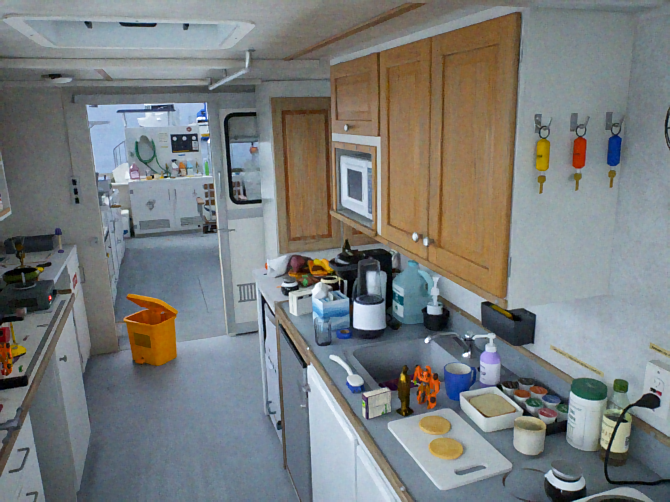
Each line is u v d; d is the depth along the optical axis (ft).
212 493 8.601
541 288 4.346
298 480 7.965
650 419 4.302
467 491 4.136
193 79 10.908
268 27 4.724
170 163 28.309
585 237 4.371
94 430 10.434
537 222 4.186
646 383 4.163
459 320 6.980
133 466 9.322
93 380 12.434
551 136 4.048
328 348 6.715
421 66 5.092
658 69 3.916
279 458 9.430
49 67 6.591
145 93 12.651
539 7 3.488
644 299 4.238
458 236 4.776
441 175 5.000
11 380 5.974
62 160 12.566
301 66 7.536
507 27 3.834
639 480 4.205
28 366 6.512
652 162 4.043
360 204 7.458
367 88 6.414
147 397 11.611
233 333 14.675
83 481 8.971
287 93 12.091
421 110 5.182
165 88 12.898
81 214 12.957
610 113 4.160
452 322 7.161
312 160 12.561
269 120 12.113
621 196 4.347
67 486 8.200
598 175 4.270
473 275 4.603
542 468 4.375
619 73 4.114
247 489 8.671
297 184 12.578
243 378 12.333
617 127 4.223
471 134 4.415
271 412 9.648
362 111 6.651
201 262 22.233
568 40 3.908
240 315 14.688
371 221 7.350
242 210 14.028
